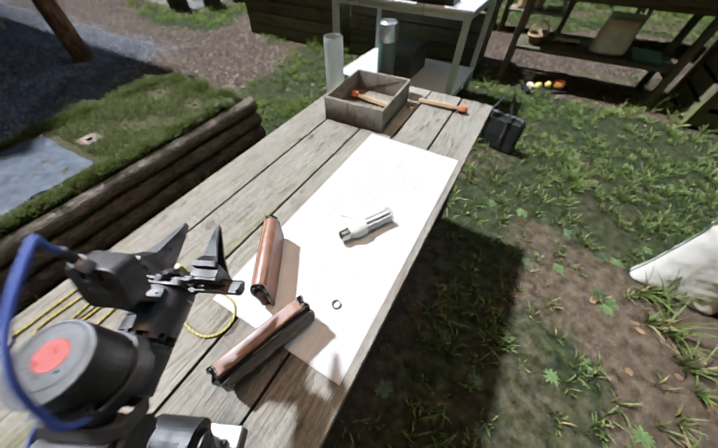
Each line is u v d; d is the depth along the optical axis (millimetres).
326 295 597
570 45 2816
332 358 515
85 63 3361
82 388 195
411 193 805
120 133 1669
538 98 2761
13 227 1245
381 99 1169
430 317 1274
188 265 648
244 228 721
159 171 1653
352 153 934
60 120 1773
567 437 1018
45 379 188
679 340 1218
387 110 982
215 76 3104
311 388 485
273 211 763
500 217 1725
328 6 3311
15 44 3793
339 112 1033
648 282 1392
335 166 888
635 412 1068
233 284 315
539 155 2142
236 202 783
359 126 1036
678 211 1756
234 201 785
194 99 1989
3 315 162
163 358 272
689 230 1623
